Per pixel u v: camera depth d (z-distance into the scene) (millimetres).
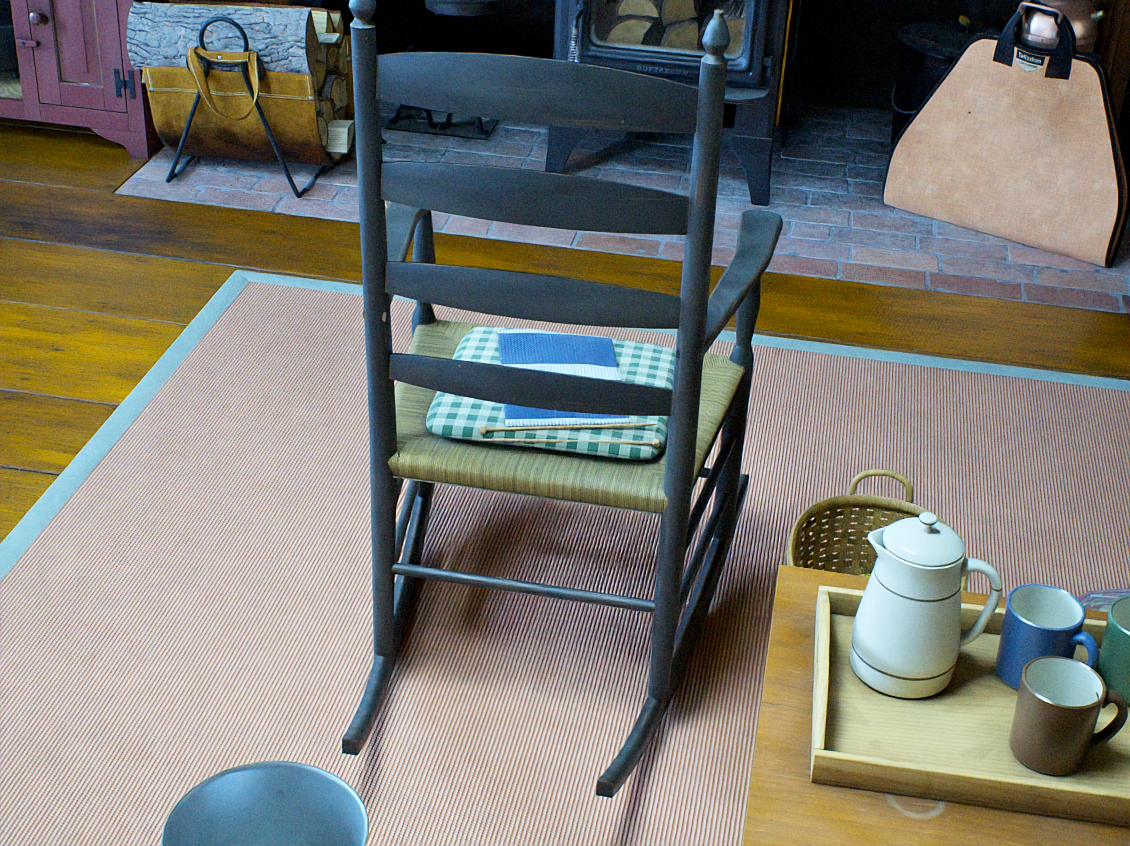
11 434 3122
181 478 3005
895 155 4181
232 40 3983
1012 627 1821
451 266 2112
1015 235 4063
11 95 4345
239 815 1985
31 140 4401
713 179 1981
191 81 4054
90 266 3759
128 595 2698
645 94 1927
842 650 1898
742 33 4095
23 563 2761
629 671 2583
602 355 2549
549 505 2979
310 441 3134
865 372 3465
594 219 2022
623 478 2294
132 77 4212
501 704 2502
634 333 3575
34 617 2638
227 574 2758
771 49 4031
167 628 2628
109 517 2888
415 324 2679
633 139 4597
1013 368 3506
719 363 2605
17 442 3098
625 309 2097
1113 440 3264
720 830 2293
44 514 2886
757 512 2988
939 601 1772
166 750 2385
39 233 3901
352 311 3608
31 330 3482
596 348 2564
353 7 1941
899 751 1754
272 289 3684
